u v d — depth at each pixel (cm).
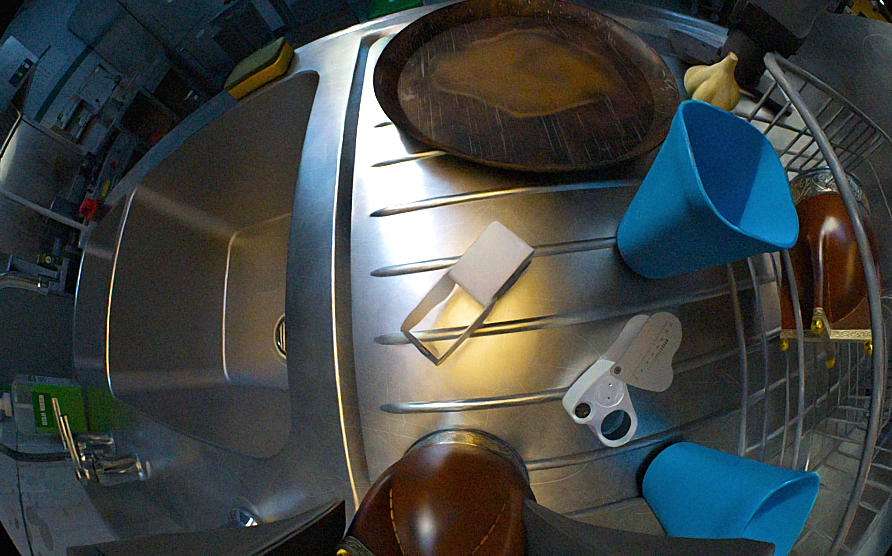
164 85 127.7
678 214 8.6
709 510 5.9
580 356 15.5
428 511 7.9
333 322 17.7
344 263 18.9
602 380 12.7
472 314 17.1
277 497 15.4
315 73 25.3
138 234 33.2
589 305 16.1
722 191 10.5
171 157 30.7
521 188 18.1
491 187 18.7
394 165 20.4
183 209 43.8
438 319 17.3
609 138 17.8
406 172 20.0
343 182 20.3
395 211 19.2
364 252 19.1
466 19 23.1
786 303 10.4
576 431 14.6
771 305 13.3
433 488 8.9
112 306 26.5
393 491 9.1
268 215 56.8
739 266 14.5
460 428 15.3
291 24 121.7
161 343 36.8
